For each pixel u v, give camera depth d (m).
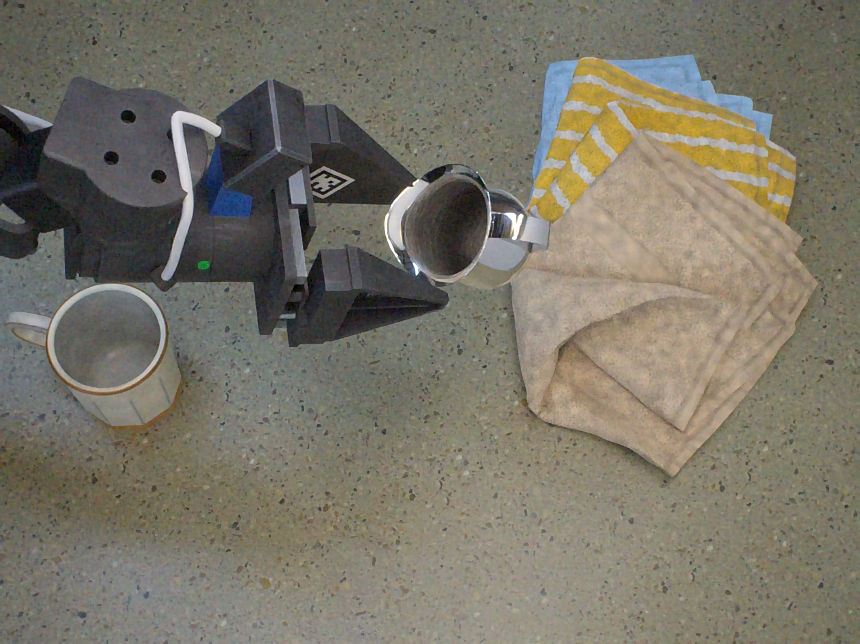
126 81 1.129
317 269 0.734
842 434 1.021
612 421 0.998
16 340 1.041
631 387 1.008
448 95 1.127
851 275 1.070
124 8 1.156
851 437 1.020
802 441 1.018
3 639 0.957
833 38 1.153
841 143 1.115
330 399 1.026
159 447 1.011
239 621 0.964
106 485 0.999
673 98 1.081
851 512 0.998
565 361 1.031
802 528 0.993
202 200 0.723
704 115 1.073
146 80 1.129
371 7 1.159
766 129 1.112
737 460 1.012
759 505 0.999
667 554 0.985
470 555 0.983
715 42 1.150
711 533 0.991
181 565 0.978
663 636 0.963
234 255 0.732
